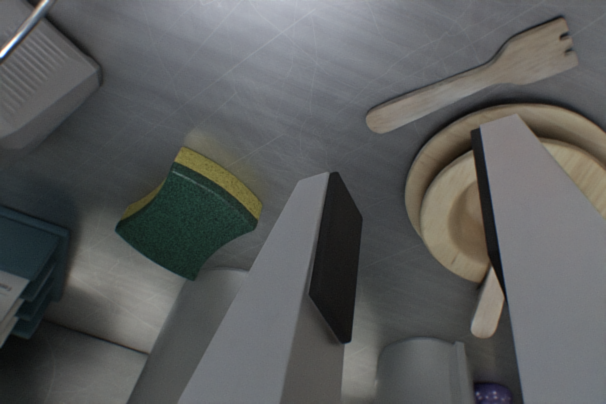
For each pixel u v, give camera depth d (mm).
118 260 478
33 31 335
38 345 526
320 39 334
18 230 447
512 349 482
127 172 417
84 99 355
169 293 496
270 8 326
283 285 95
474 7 311
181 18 337
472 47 325
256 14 330
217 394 82
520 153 94
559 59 316
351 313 103
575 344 64
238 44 343
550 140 319
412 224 396
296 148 384
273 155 390
